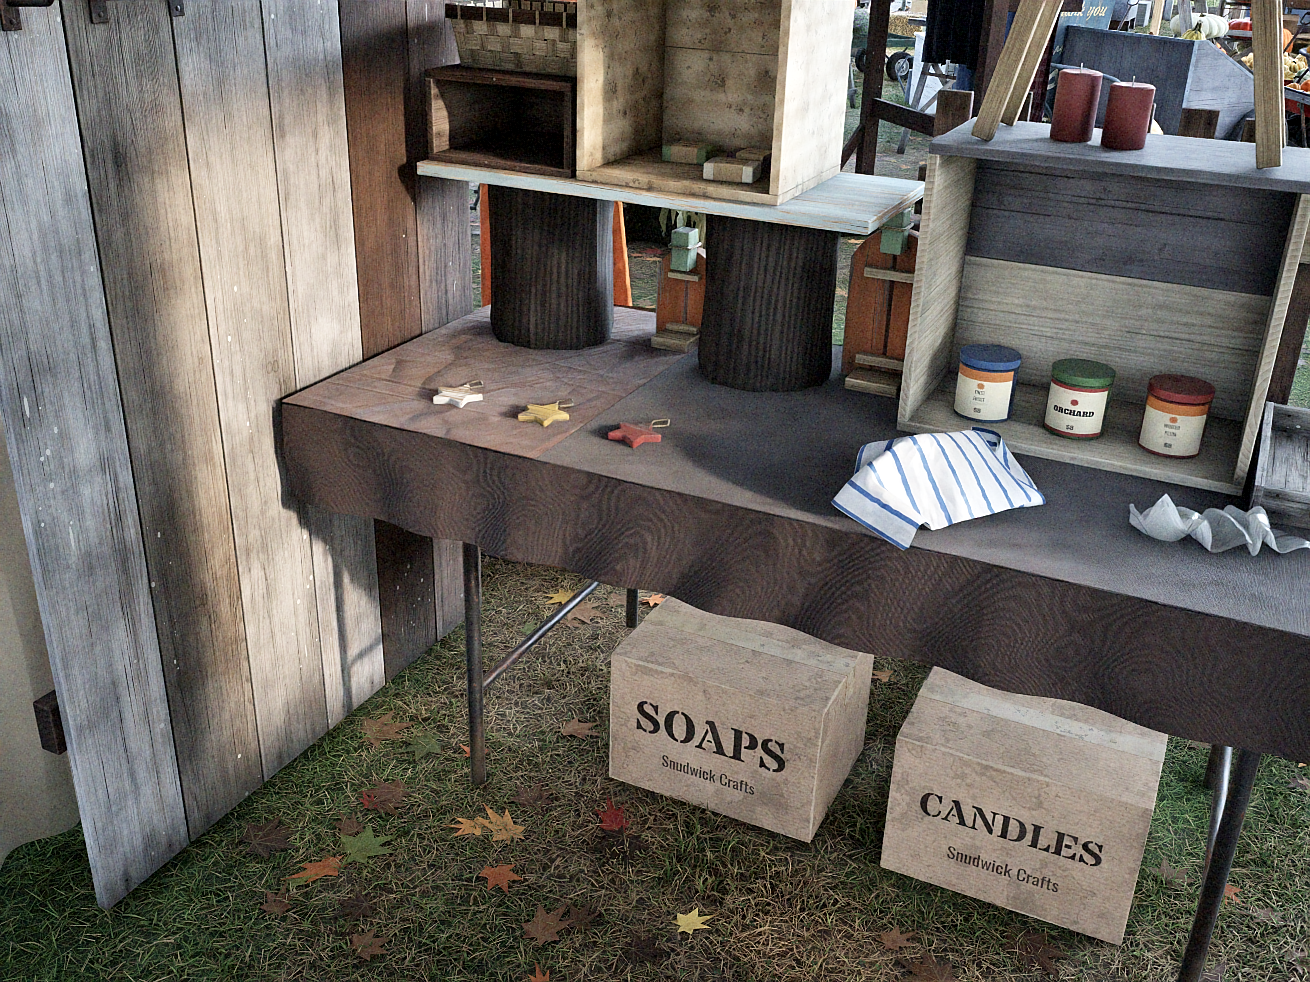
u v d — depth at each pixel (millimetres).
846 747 2249
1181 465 1858
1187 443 1869
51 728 1802
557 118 2373
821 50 1978
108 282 1700
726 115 2233
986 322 2145
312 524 2202
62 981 1826
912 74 9715
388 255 2239
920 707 2060
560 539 1880
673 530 1785
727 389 2138
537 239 2213
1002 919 1987
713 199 1977
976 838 1992
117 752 1894
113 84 1642
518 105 2394
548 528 1877
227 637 2063
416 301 2344
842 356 2211
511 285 2267
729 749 2144
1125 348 2061
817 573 1711
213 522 1978
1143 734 2009
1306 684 1471
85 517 1747
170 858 2049
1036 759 1943
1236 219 1921
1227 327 1982
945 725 2016
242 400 1980
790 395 2121
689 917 1975
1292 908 2029
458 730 2395
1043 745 1976
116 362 1743
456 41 2164
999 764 1929
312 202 2032
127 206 1703
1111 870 1907
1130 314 2038
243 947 1895
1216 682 1525
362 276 2185
